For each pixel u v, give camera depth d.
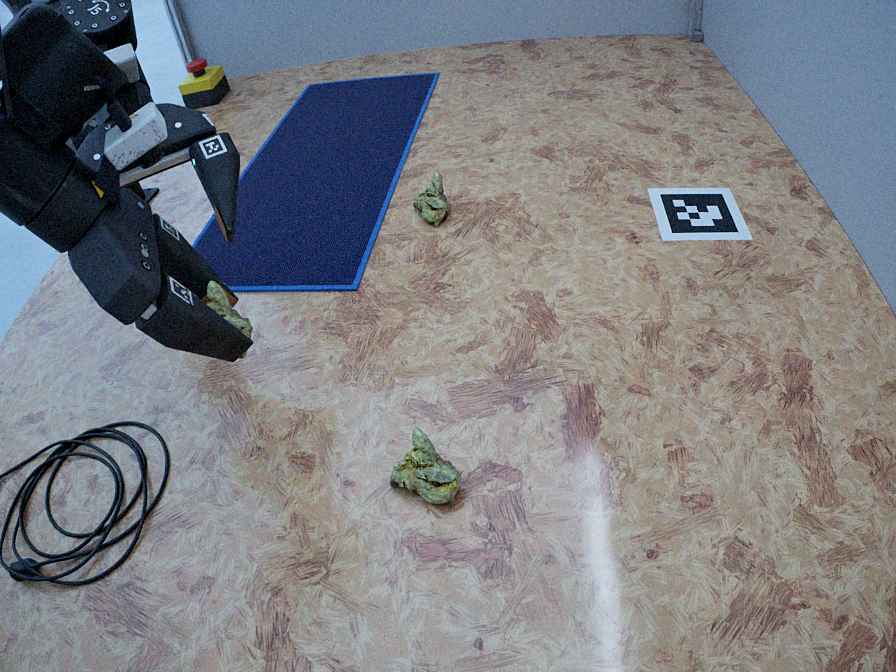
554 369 0.512
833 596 0.340
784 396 0.458
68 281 0.714
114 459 0.503
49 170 0.297
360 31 1.067
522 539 0.411
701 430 0.449
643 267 0.586
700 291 0.553
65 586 0.417
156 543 0.440
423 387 0.518
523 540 0.410
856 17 0.484
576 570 0.389
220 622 0.390
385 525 0.432
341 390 0.527
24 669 0.368
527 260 0.615
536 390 0.500
